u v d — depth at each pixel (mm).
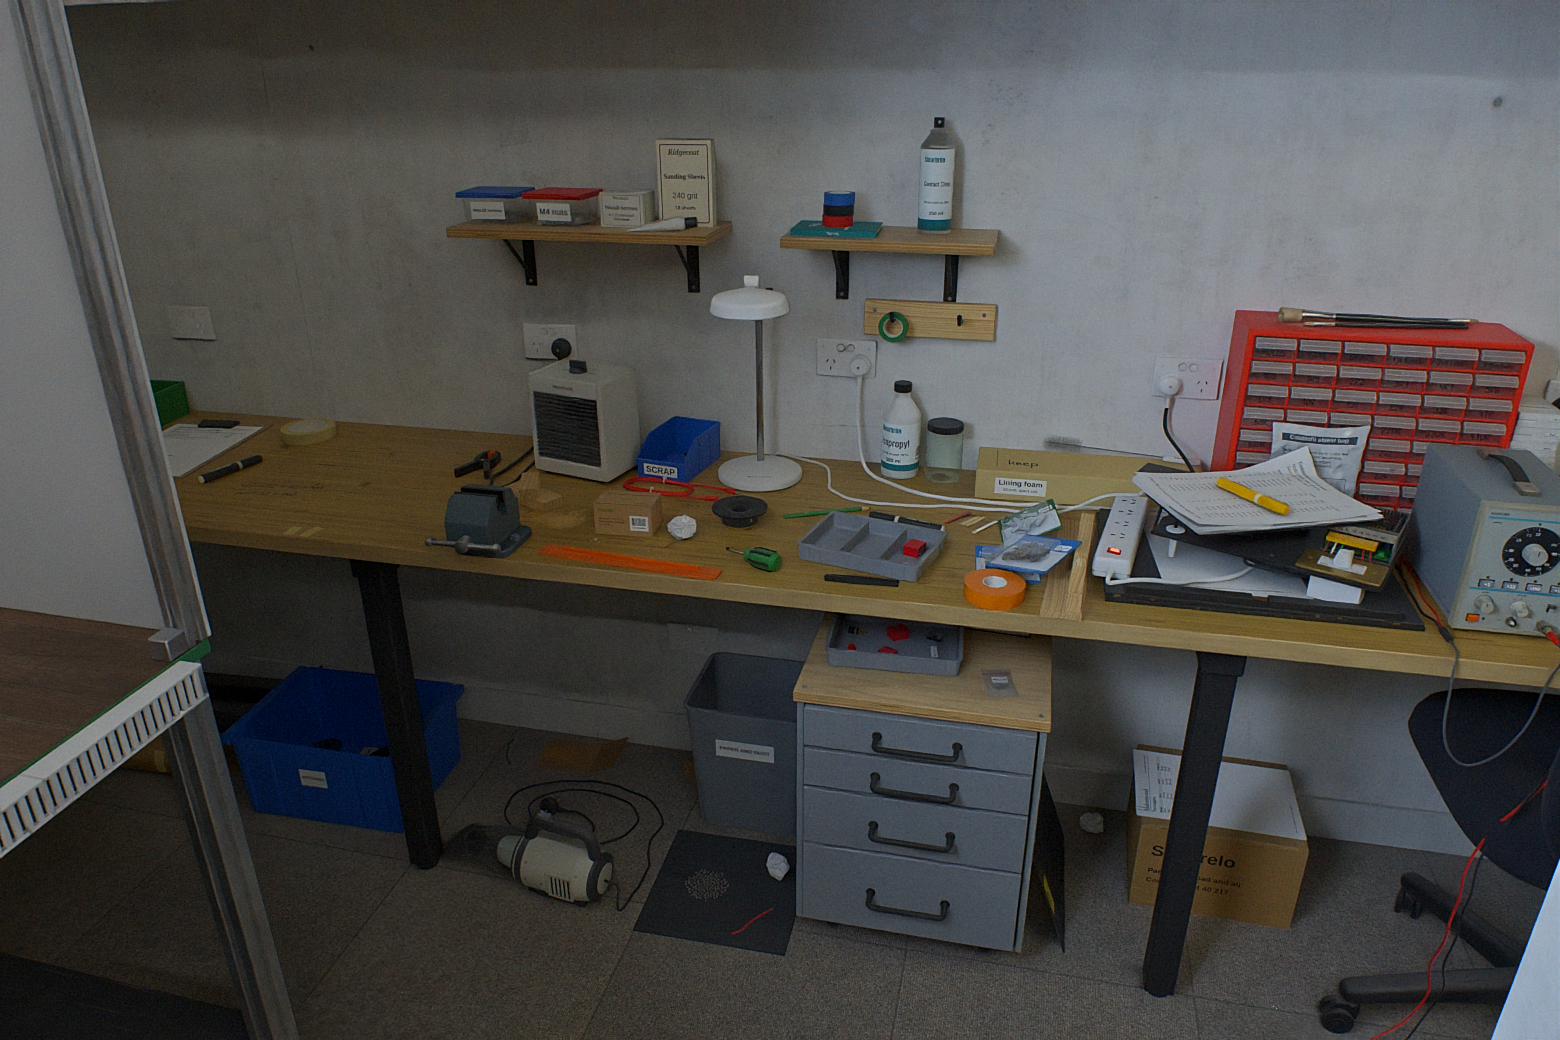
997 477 1938
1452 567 1515
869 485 2021
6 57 1038
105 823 2276
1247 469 1772
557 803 2293
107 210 1082
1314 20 1671
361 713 2501
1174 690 2177
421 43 2017
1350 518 1592
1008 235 1908
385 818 2235
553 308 2167
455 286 2199
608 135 2004
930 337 1994
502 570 1747
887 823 1794
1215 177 1793
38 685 1180
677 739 2507
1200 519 1578
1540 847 1415
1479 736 1616
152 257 2342
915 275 1974
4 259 1134
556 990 1871
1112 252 1878
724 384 2146
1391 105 1691
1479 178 1701
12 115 1062
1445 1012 1805
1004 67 1803
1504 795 1492
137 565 1261
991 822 1745
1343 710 2109
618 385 1992
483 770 2448
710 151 1890
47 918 2022
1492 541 1441
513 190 1980
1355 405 1743
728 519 1832
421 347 2273
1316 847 2190
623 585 1703
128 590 1280
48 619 1318
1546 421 1701
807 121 1912
